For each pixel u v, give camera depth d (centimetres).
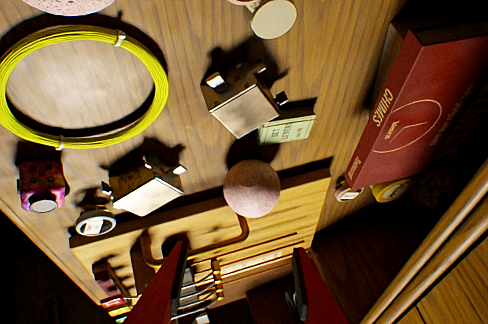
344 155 53.2
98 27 28.5
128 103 35.2
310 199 55.3
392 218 72.9
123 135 36.5
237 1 27.7
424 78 33.8
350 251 69.7
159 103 34.7
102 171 41.1
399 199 70.4
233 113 35.6
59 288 156.9
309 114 42.3
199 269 62.3
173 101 36.7
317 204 57.2
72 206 44.1
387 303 46.2
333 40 36.8
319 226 69.0
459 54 32.7
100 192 43.7
